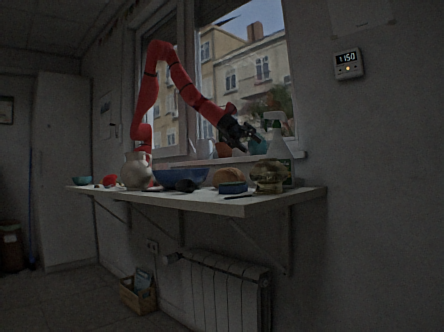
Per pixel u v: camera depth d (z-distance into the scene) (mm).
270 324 1009
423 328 588
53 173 2278
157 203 765
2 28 1983
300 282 912
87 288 1925
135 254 1899
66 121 2383
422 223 620
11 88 2412
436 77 578
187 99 989
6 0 1614
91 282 2052
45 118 2230
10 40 2236
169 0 1687
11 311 1401
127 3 1998
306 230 898
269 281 975
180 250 1458
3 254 2065
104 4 2007
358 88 749
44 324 1322
